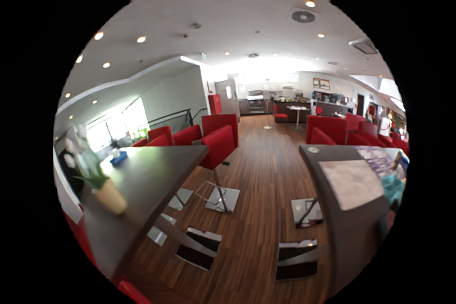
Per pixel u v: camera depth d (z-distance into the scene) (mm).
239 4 478
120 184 280
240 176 1758
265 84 5439
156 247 723
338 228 89
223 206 1274
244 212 1167
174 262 604
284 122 3990
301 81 4654
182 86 3453
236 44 1932
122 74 1318
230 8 574
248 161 2100
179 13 476
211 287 394
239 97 6276
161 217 465
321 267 303
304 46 1532
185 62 2313
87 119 1499
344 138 603
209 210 1250
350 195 127
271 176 1633
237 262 644
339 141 631
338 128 601
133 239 112
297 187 1319
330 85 3980
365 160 180
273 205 1173
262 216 1074
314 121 669
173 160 401
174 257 660
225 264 633
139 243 122
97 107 1575
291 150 2191
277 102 3637
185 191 1573
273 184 1479
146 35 632
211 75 3790
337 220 103
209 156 715
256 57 2994
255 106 6285
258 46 2059
